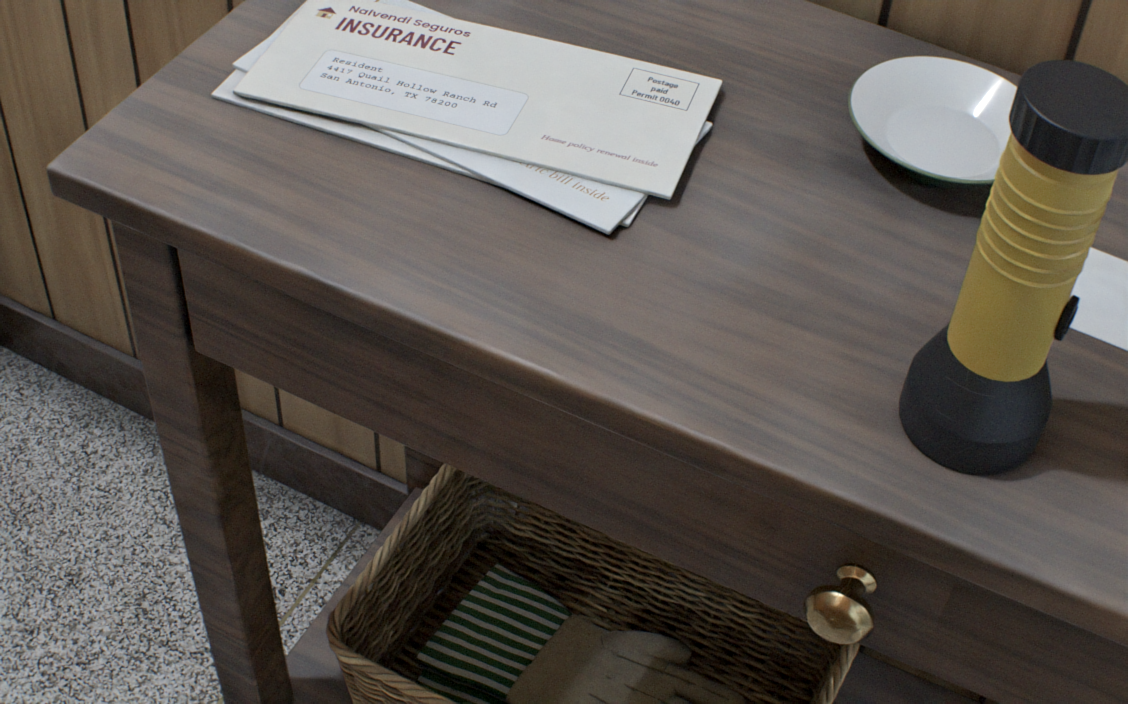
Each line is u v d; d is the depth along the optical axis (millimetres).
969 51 870
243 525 1001
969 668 703
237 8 858
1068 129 516
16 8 1280
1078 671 667
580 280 714
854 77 837
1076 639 653
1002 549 617
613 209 741
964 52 872
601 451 728
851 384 677
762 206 757
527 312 699
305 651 1238
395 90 794
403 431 798
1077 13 817
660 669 1204
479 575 1292
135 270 817
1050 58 845
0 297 1630
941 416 631
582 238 734
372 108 783
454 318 694
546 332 690
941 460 643
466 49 822
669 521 739
